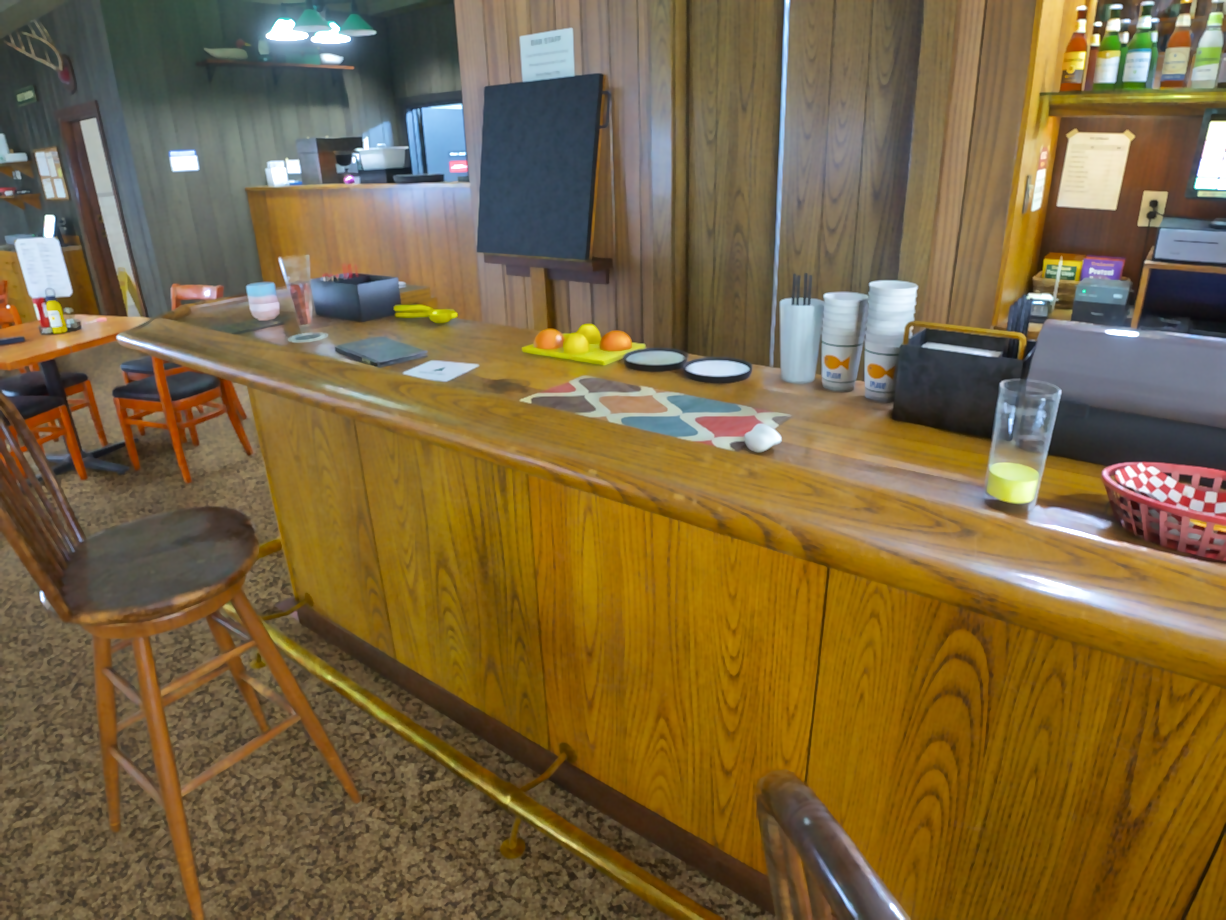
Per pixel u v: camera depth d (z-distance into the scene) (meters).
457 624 1.934
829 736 1.293
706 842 1.596
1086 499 0.921
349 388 1.482
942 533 0.845
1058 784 1.056
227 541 1.564
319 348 1.794
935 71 2.154
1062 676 1.005
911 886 1.286
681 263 2.982
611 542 1.476
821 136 2.509
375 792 1.872
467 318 5.175
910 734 1.188
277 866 1.668
